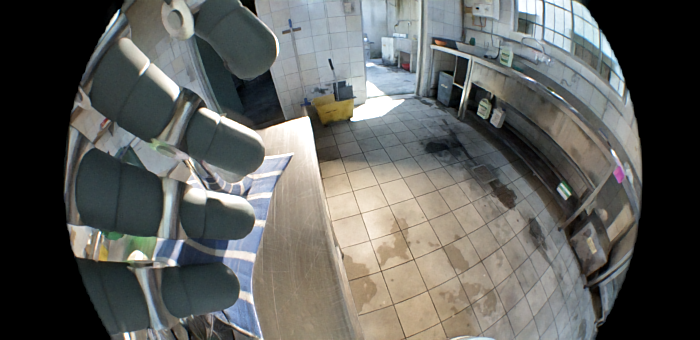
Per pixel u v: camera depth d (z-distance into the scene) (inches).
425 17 60.89
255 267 6.42
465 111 68.91
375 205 46.41
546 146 45.15
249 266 6.36
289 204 8.70
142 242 6.57
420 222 41.63
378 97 96.31
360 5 54.81
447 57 78.57
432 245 37.10
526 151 47.18
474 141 62.78
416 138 65.64
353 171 55.75
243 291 5.55
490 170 51.10
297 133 13.41
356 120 78.21
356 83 81.73
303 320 4.96
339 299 5.52
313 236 7.41
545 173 38.73
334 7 51.74
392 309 28.60
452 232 38.53
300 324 4.85
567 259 22.18
